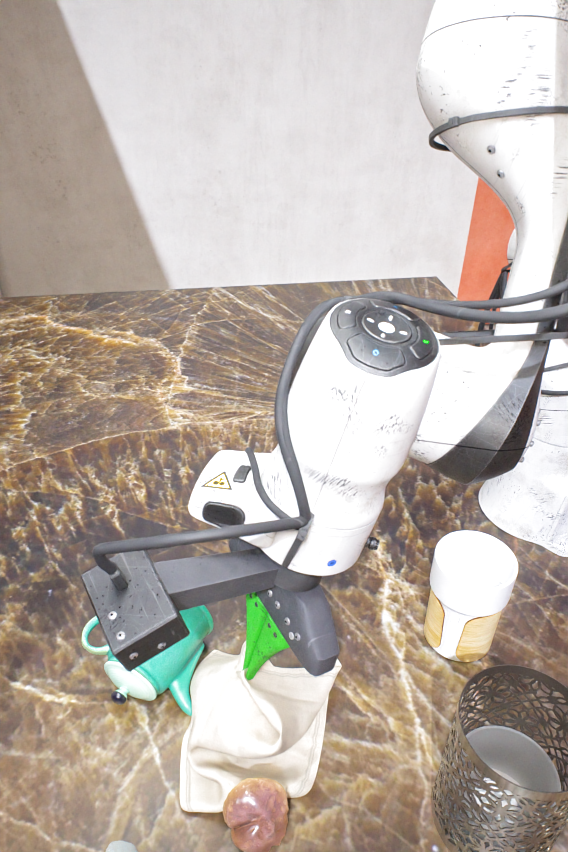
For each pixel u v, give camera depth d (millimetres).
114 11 2257
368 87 2524
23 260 2687
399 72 2511
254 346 1262
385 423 382
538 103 409
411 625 721
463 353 469
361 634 710
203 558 461
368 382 371
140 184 2592
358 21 2392
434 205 2834
